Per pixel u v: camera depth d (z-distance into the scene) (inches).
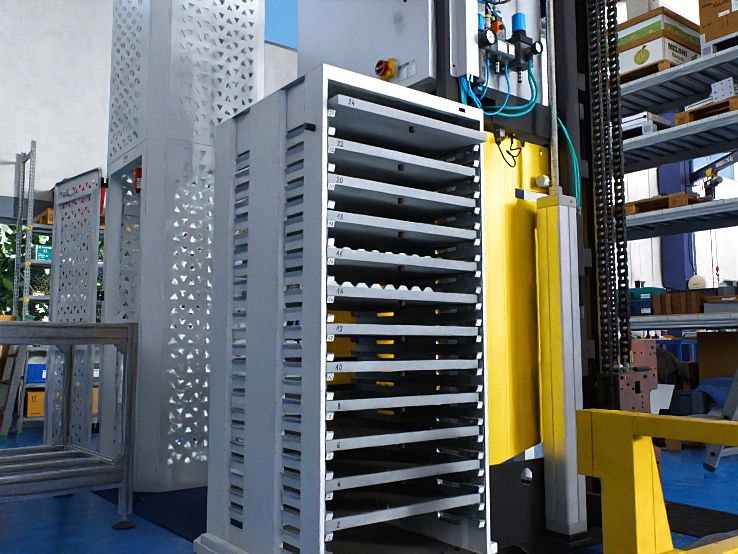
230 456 76.54
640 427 60.49
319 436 61.76
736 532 109.59
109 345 155.39
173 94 141.24
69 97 280.45
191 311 170.48
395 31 93.31
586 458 64.75
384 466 74.58
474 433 73.90
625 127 285.45
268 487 68.46
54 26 279.30
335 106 64.99
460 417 75.91
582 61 104.56
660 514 62.15
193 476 136.87
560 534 87.81
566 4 100.66
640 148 293.96
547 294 91.83
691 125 260.88
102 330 114.30
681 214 261.95
